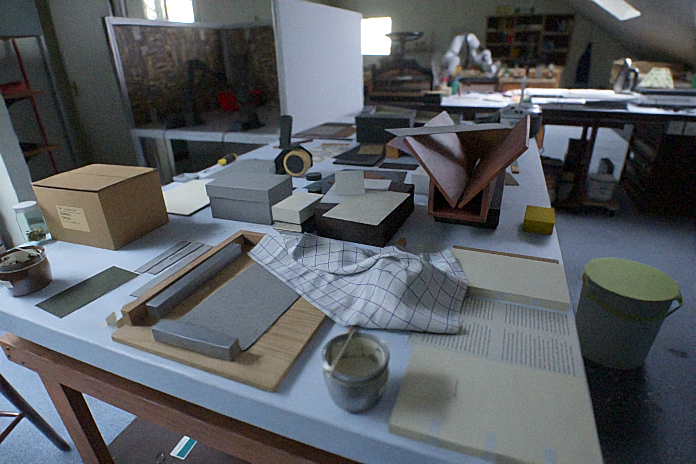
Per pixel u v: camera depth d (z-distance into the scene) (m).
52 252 0.899
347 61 2.832
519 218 1.006
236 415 0.533
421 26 9.171
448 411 0.454
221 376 0.533
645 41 6.242
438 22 9.005
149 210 0.977
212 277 0.752
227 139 2.388
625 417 1.386
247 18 6.913
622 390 1.499
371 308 0.626
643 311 1.457
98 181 0.891
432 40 9.175
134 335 0.600
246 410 0.518
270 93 3.522
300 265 0.786
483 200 0.830
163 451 1.169
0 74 2.608
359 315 0.618
